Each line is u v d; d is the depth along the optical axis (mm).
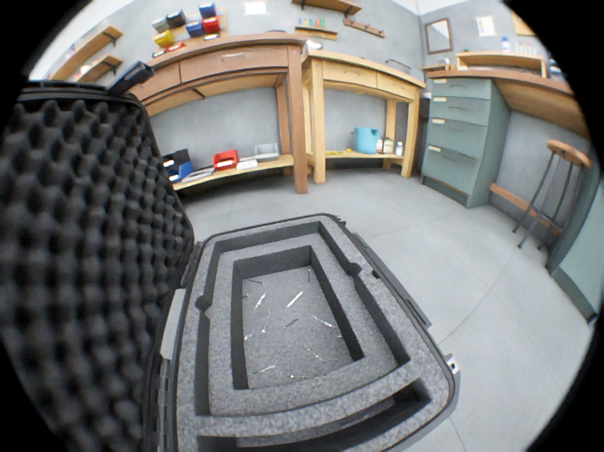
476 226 552
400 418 91
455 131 605
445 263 403
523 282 231
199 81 456
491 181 658
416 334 160
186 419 88
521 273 261
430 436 86
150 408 77
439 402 81
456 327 238
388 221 627
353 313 240
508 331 158
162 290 209
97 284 93
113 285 118
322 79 678
